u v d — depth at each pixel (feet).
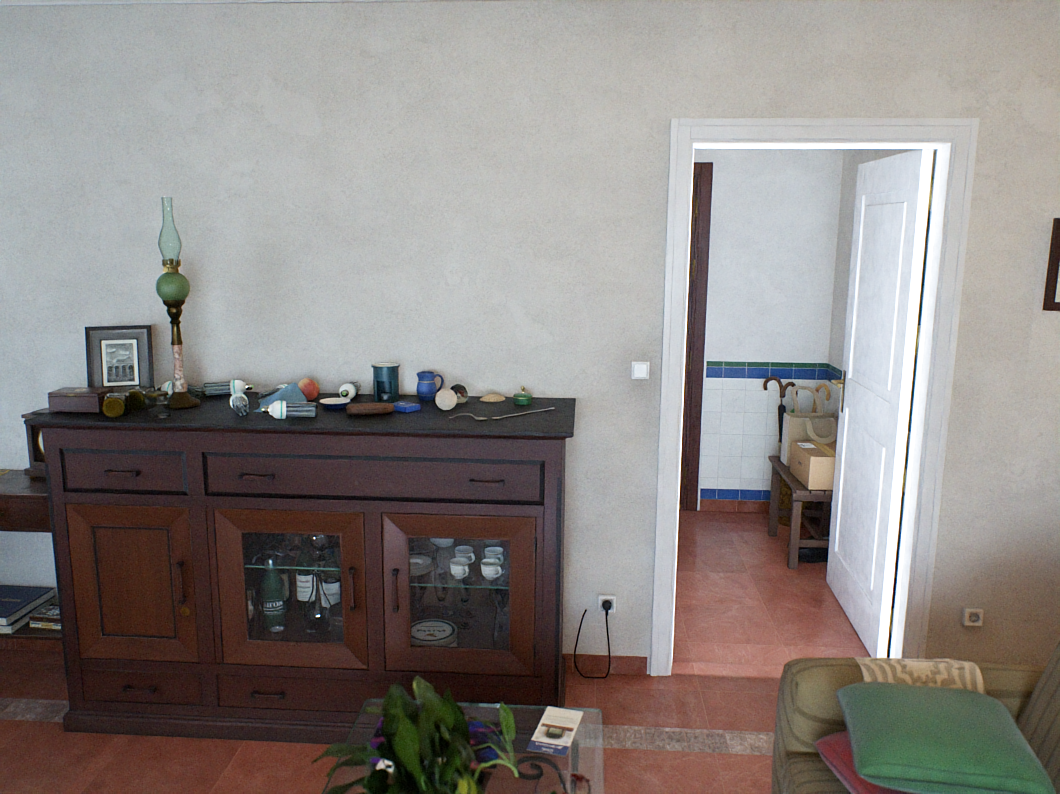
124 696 9.942
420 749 5.565
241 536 9.505
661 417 10.704
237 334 10.937
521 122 10.217
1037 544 10.732
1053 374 10.336
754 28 9.849
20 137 10.661
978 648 11.035
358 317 10.789
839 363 16.586
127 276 10.896
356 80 10.258
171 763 9.437
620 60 10.012
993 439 10.528
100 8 10.307
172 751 9.653
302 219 10.610
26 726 10.116
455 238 10.524
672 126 10.055
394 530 9.352
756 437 17.747
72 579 9.716
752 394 17.588
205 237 10.734
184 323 10.958
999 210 10.032
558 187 10.327
